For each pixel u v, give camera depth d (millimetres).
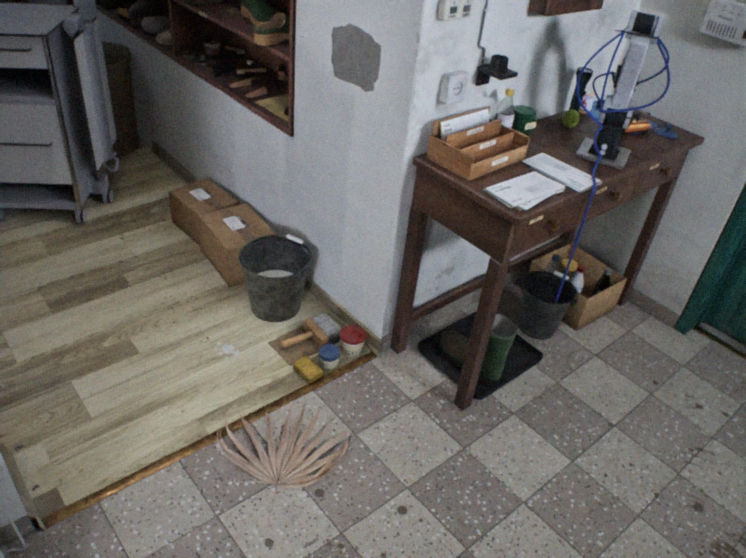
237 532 1722
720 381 2382
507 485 1925
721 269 2417
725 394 2326
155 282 2561
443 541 1756
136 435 1949
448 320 2534
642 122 2201
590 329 2567
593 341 2508
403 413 2122
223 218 2640
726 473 2027
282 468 1891
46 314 2349
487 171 1830
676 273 2526
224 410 2063
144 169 3305
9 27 2332
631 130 2175
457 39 1752
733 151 2189
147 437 1947
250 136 2570
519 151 1891
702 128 2247
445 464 1969
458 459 1989
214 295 2529
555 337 2507
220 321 2408
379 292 2223
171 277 2596
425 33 1659
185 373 2178
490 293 1846
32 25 2370
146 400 2065
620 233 2669
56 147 2589
